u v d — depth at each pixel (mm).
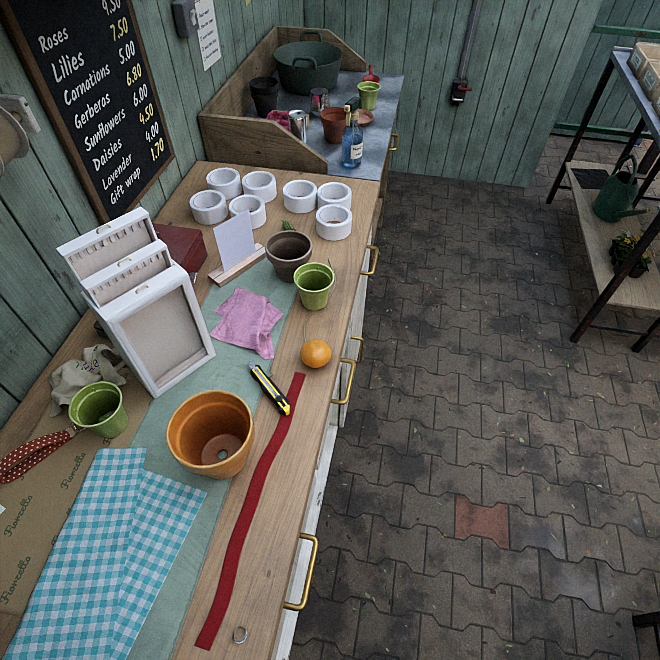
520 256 2508
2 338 823
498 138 2694
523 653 1351
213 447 816
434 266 2449
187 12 1195
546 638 1376
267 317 1008
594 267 2013
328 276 1020
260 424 860
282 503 766
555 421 1859
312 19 2393
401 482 1692
